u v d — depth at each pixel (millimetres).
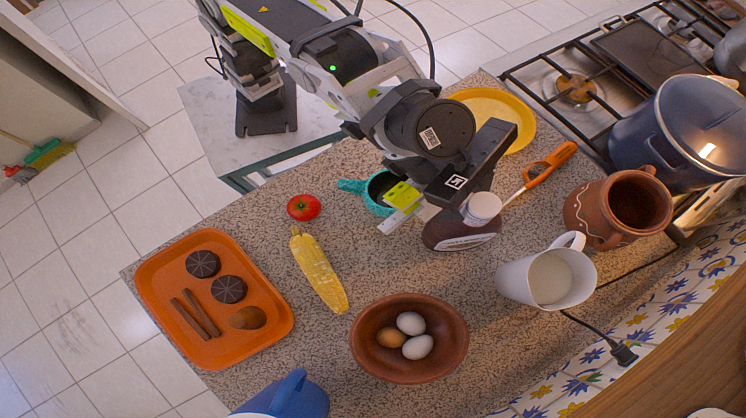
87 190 1656
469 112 313
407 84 298
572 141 736
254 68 619
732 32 733
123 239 1593
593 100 808
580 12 2002
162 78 1832
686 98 557
